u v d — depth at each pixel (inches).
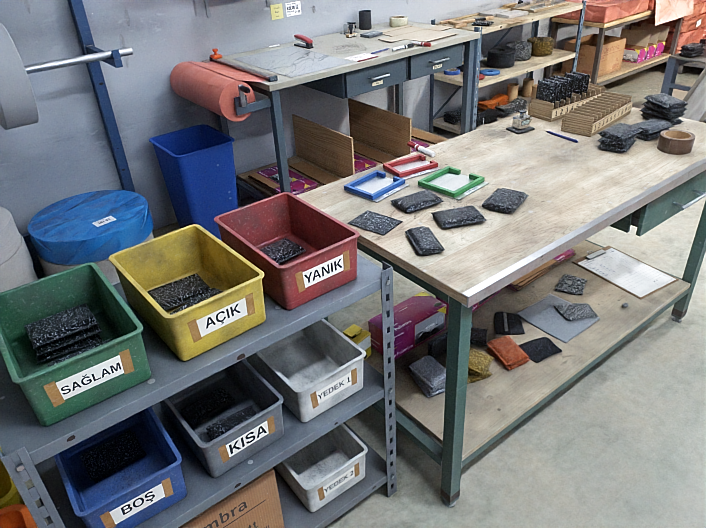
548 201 65.05
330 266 50.89
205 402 59.47
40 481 39.89
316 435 57.07
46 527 41.68
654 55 205.52
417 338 80.70
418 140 148.26
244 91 100.12
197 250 55.60
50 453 39.64
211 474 52.43
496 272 53.71
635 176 69.26
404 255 57.03
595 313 85.01
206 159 112.18
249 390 60.08
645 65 199.63
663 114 82.26
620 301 87.72
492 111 167.42
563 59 173.00
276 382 58.97
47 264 103.12
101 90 111.22
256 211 58.02
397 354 79.31
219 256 52.37
